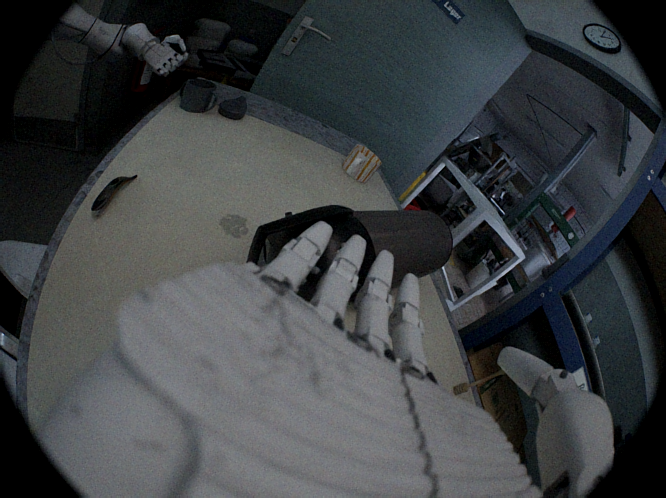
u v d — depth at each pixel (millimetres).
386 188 763
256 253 207
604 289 418
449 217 4146
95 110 676
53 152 619
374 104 1047
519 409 511
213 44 1393
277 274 75
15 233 306
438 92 1014
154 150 310
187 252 256
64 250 140
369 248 257
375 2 609
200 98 420
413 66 889
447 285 1883
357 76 915
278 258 87
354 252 124
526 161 6523
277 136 578
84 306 136
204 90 408
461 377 387
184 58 365
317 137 729
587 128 1875
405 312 109
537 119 3474
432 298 502
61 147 667
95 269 164
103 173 222
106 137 930
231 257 291
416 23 696
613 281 385
